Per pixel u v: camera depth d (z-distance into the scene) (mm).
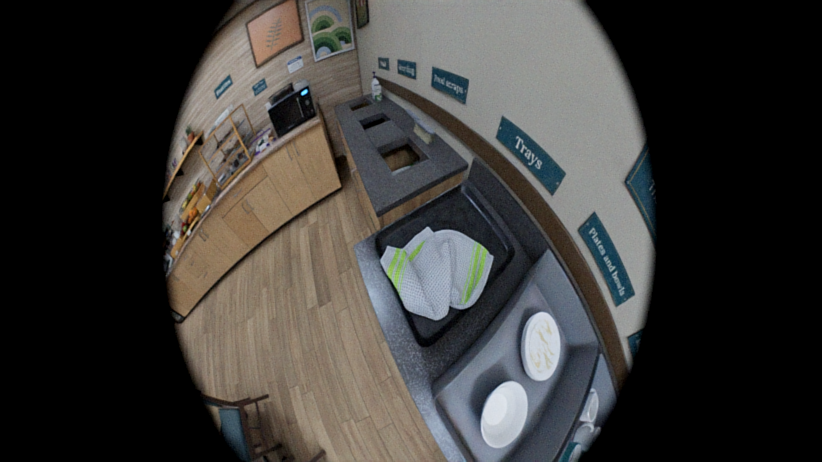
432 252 394
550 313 362
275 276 1317
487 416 245
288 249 1499
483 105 469
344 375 946
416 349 361
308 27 863
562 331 317
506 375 298
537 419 200
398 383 944
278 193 1319
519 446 173
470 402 277
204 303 853
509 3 183
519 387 235
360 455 608
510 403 244
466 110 554
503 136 444
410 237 474
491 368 316
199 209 593
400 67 819
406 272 376
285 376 837
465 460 136
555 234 352
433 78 627
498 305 406
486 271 410
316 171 1506
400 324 394
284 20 632
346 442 653
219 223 855
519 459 139
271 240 1554
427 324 350
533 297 401
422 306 339
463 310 359
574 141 221
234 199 926
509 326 368
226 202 855
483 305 411
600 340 184
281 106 942
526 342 304
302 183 1469
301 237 1585
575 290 299
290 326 1083
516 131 389
